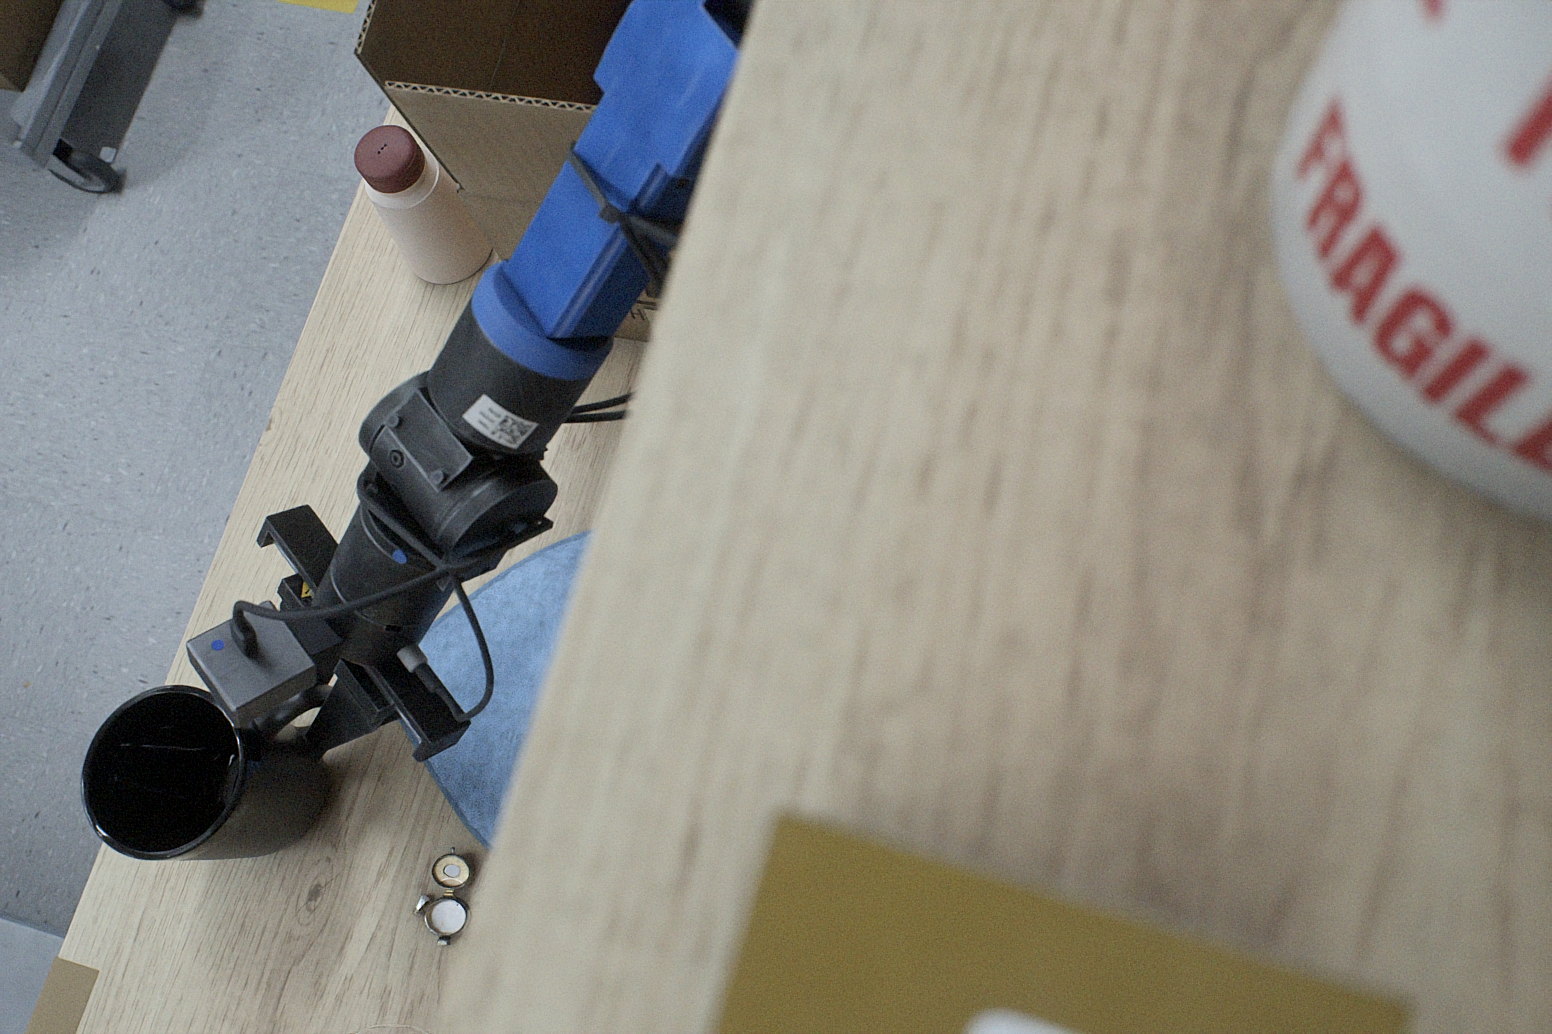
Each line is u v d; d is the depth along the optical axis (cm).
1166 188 20.9
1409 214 16.0
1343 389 19.6
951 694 19.0
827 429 20.4
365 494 55.3
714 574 20.0
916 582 19.5
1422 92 14.7
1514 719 18.0
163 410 185.2
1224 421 19.7
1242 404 19.7
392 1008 69.5
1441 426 18.1
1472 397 17.1
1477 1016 17.0
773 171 21.9
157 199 195.8
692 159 41.8
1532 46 12.7
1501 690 18.1
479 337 48.0
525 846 19.1
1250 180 20.8
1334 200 17.8
